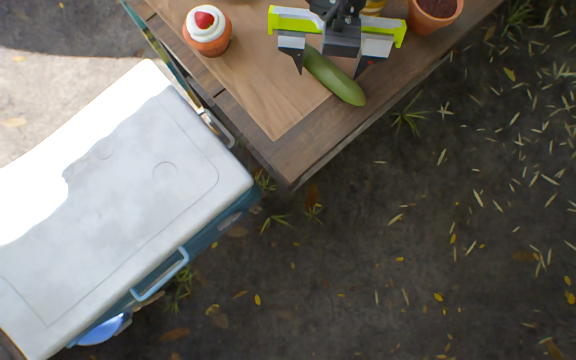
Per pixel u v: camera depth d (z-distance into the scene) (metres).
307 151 0.509
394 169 1.431
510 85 1.514
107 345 1.281
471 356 1.316
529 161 1.457
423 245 1.383
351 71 0.531
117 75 1.463
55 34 1.486
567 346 1.337
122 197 0.690
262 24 0.538
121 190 0.692
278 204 1.392
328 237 1.377
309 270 1.354
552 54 1.545
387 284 1.354
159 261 0.679
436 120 1.473
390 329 1.326
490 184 1.434
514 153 1.461
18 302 0.651
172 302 1.314
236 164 0.710
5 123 1.411
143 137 0.711
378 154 1.440
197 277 1.334
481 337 1.329
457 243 1.389
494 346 1.325
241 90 0.520
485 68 1.523
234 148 1.425
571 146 1.473
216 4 0.544
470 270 1.372
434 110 1.480
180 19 0.537
